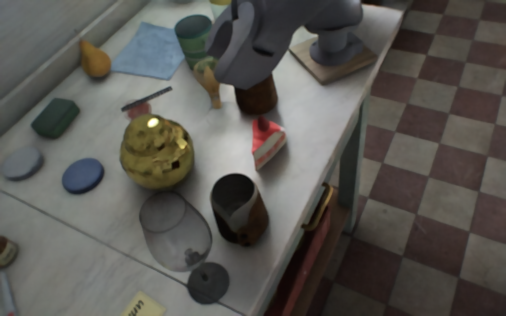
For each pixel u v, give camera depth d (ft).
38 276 2.266
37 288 2.220
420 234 5.016
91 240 2.362
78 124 3.014
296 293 3.985
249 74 1.888
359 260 4.927
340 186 4.411
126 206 2.477
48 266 2.296
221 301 2.025
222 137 2.717
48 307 2.141
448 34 7.287
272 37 1.735
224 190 2.203
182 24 3.057
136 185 2.568
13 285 2.254
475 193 5.254
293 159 2.512
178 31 3.030
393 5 8.055
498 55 6.764
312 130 2.637
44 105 3.216
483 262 4.692
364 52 2.972
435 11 7.761
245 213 1.987
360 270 4.848
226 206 2.334
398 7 7.989
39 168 2.789
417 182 5.481
